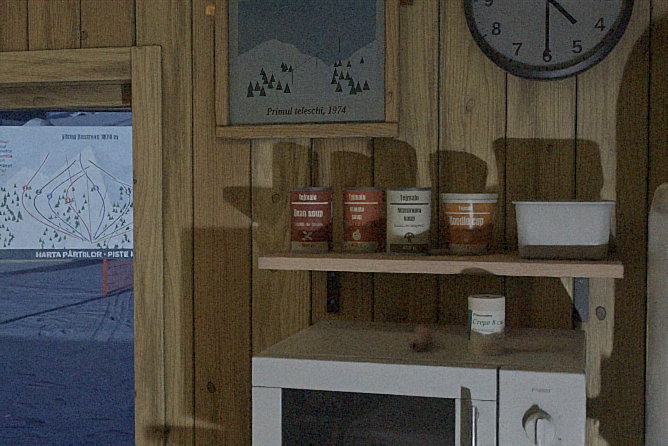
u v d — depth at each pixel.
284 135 1.699
